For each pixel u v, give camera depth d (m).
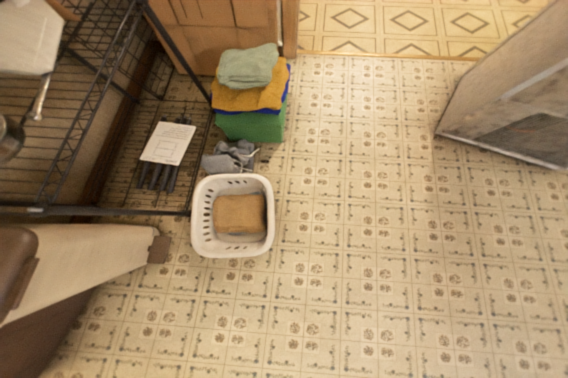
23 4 0.329
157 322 0.606
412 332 0.592
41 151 0.549
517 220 0.685
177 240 0.676
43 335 0.520
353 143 0.777
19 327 0.456
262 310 0.612
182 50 0.773
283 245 0.668
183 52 0.781
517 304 0.611
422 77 0.868
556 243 0.662
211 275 0.643
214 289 0.631
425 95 0.840
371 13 0.987
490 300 0.615
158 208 0.709
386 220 0.689
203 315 0.610
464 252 0.656
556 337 0.585
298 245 0.668
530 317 0.600
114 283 0.639
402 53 0.909
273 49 0.538
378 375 0.562
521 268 0.640
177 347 0.587
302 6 1.006
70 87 0.601
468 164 0.747
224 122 0.625
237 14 0.643
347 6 1.003
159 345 0.588
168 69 0.895
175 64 0.835
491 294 0.619
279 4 0.684
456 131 0.716
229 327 0.600
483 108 0.585
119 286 0.636
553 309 0.606
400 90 0.849
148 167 0.691
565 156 0.711
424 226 0.682
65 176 0.293
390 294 0.622
